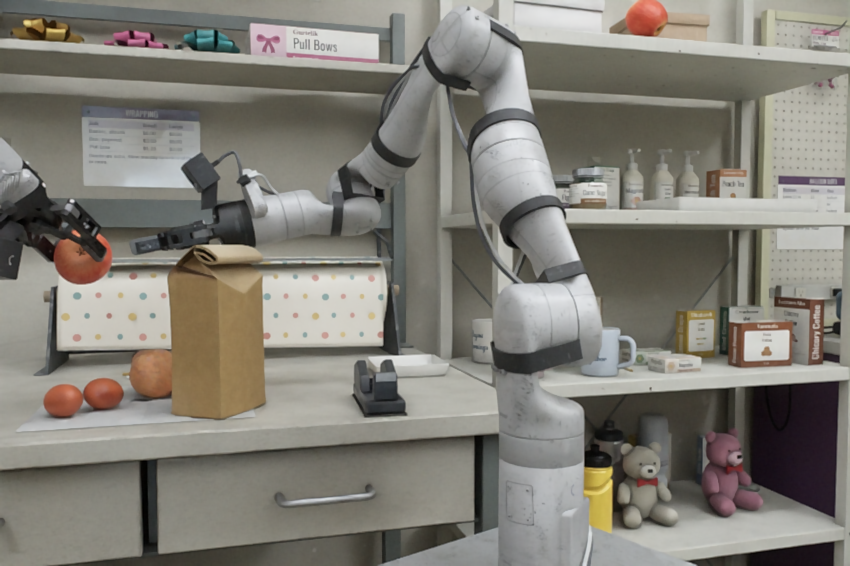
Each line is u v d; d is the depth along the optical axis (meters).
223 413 0.977
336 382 1.251
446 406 1.061
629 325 1.969
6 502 0.891
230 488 0.961
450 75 0.986
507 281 1.407
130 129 1.610
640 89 1.822
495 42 0.968
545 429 0.766
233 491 0.963
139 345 1.388
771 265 2.038
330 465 0.995
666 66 1.591
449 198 1.753
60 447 0.878
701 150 2.000
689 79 1.715
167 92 1.628
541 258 0.849
